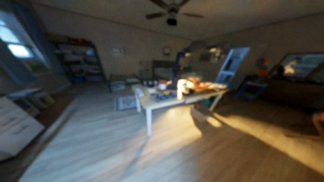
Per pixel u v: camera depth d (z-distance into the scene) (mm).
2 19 1500
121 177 686
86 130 1105
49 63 2111
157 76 3941
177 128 1228
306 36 1922
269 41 2390
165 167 768
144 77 3939
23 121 847
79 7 2071
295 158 911
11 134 743
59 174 682
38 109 1438
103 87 2749
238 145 1021
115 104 1766
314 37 1848
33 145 887
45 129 1085
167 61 4408
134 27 3078
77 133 1054
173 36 3885
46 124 1163
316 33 1822
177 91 1093
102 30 2755
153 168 756
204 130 1220
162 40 3765
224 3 1649
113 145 935
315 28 1821
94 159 796
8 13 1523
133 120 1337
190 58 5050
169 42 3955
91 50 2637
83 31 2584
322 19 1744
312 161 891
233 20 2251
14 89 1334
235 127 1316
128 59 3572
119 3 1833
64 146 895
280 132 1268
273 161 869
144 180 677
